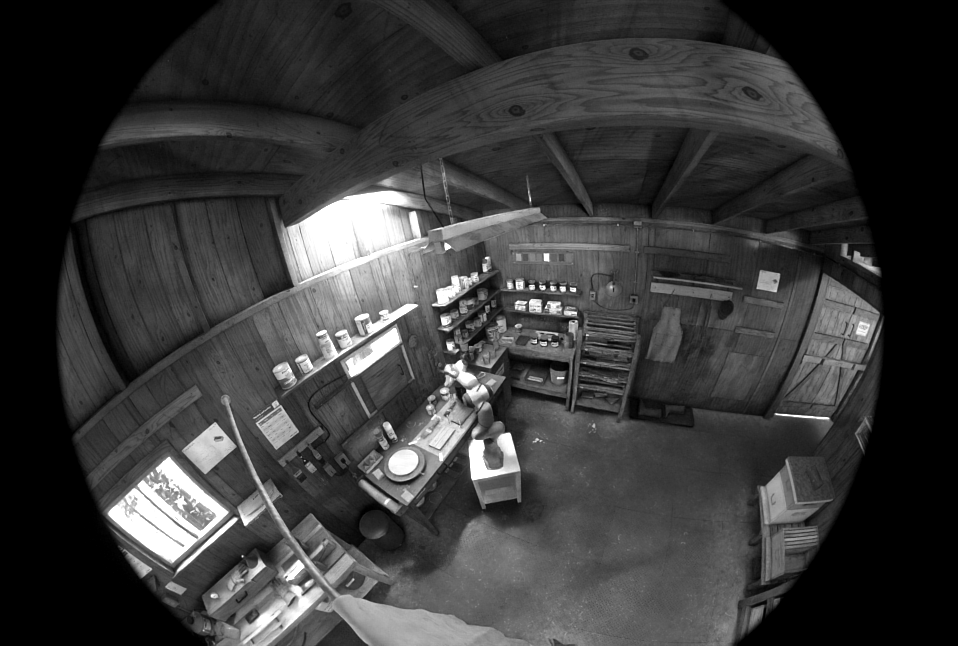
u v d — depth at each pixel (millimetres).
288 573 894
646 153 933
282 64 315
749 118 164
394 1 175
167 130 219
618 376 2737
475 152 1192
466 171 1473
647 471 2005
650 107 274
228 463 928
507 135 478
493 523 1948
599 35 300
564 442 2653
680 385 2493
